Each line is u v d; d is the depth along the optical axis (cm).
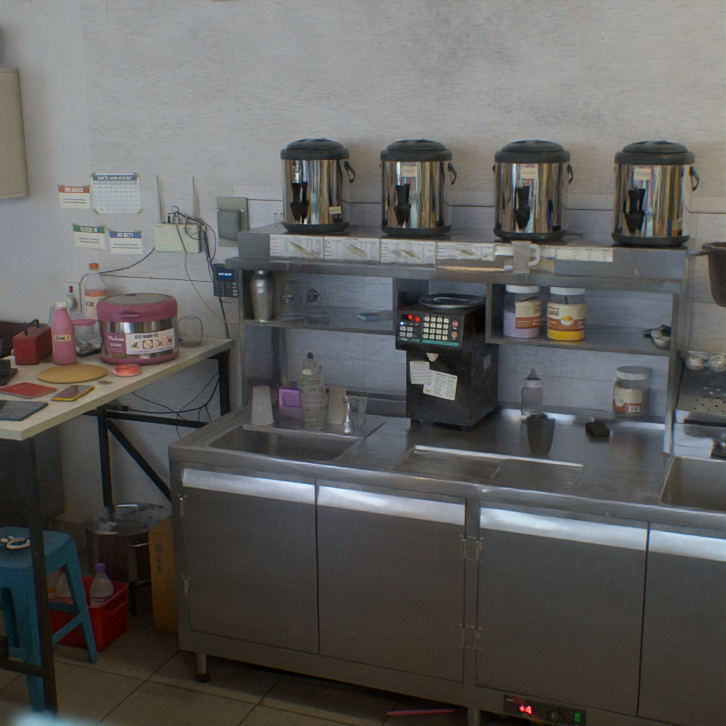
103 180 402.2
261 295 353.5
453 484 289.5
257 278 352.9
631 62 324.4
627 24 322.3
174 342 362.6
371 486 298.8
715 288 312.2
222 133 379.9
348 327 343.4
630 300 340.8
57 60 397.8
